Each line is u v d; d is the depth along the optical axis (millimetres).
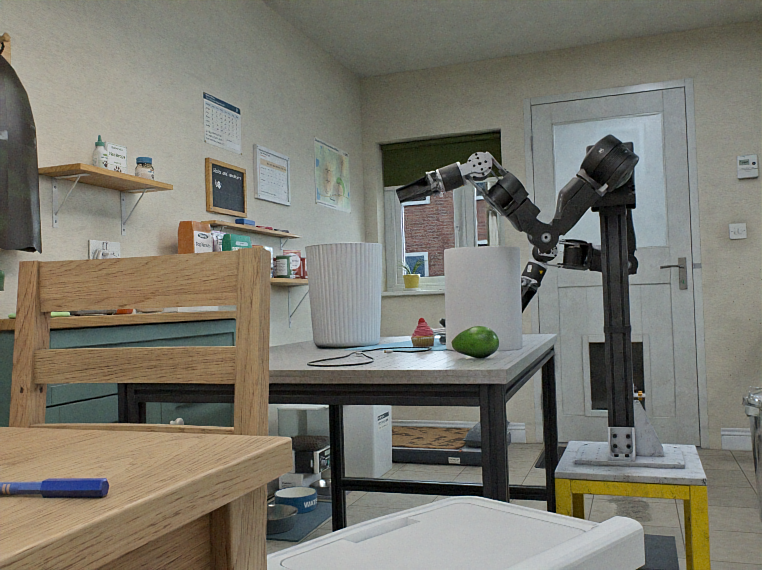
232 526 584
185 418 2086
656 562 1658
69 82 2259
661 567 1627
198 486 507
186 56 2867
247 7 3348
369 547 899
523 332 4345
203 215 2936
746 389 3935
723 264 3981
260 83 3437
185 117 2844
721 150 3992
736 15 3865
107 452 606
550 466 2448
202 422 2166
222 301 1006
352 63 4433
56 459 583
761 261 3918
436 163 4646
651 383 4108
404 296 4601
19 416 1064
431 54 4318
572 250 1962
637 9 3739
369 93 4699
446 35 4017
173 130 2765
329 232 4149
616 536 872
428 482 2578
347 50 4203
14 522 410
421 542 911
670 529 2653
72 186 2156
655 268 4099
